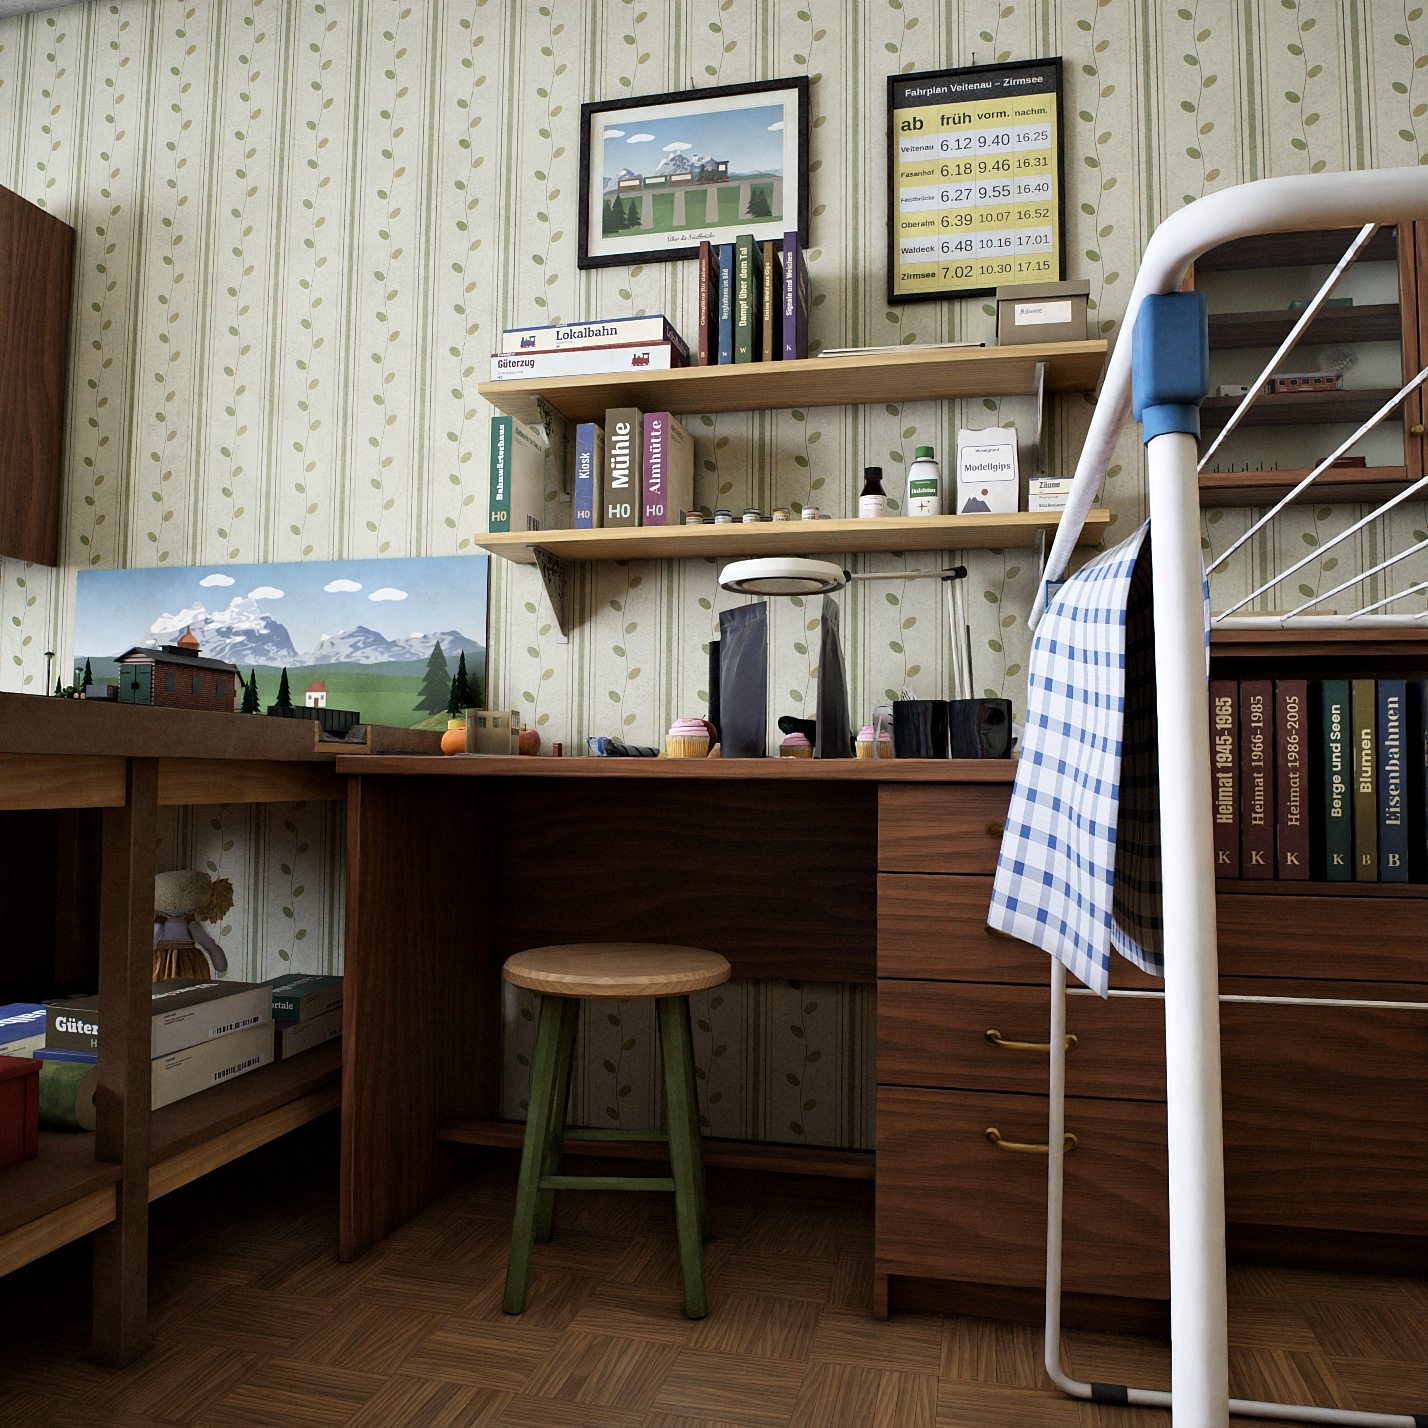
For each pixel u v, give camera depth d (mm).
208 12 2520
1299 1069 1646
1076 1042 1463
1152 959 961
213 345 2471
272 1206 1895
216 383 2464
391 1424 1259
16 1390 1303
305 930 2352
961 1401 1322
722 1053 2145
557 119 2314
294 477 2409
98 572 2503
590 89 2301
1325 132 1982
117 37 2574
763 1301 1578
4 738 1133
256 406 2439
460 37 2373
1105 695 807
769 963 2083
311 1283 1610
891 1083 1517
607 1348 1441
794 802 2087
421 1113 1896
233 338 2460
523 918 2194
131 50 2563
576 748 2239
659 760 1579
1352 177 330
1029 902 918
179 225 2507
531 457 2196
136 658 1467
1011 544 2037
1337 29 1985
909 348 1929
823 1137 2096
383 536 2355
